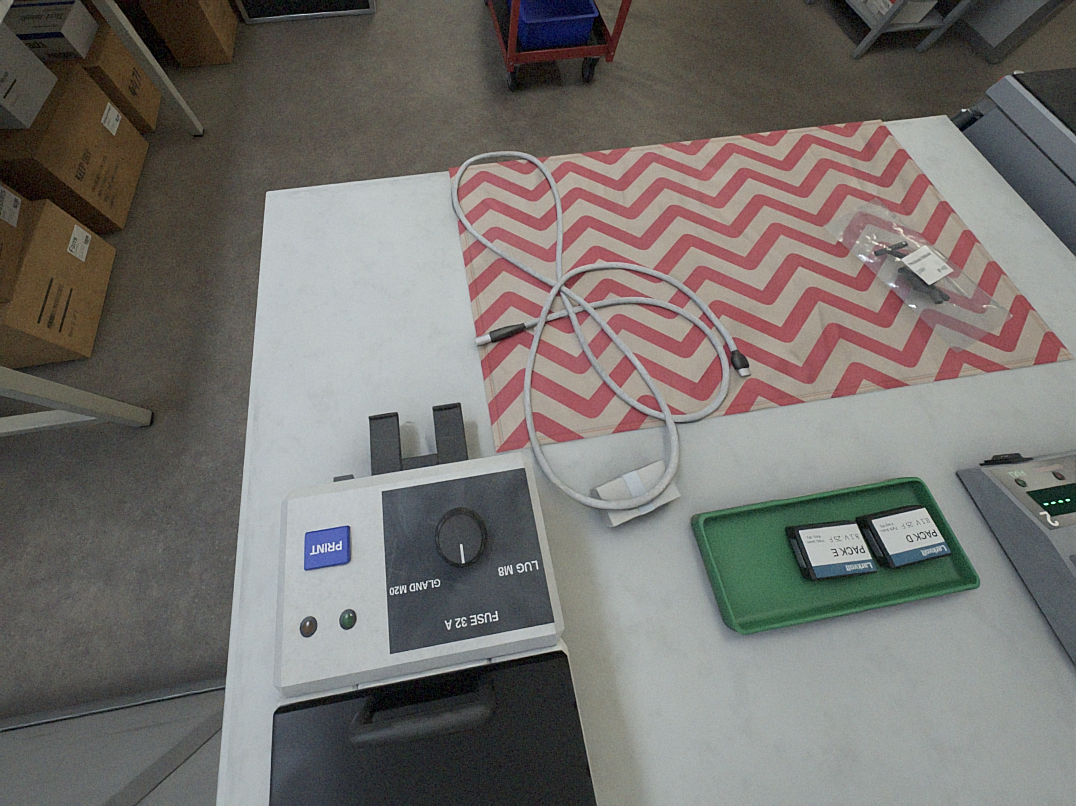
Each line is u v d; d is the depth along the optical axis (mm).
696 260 456
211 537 1115
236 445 1218
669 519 347
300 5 2054
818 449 371
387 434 347
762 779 279
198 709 827
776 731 290
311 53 1998
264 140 1748
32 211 1239
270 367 402
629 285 442
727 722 292
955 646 311
